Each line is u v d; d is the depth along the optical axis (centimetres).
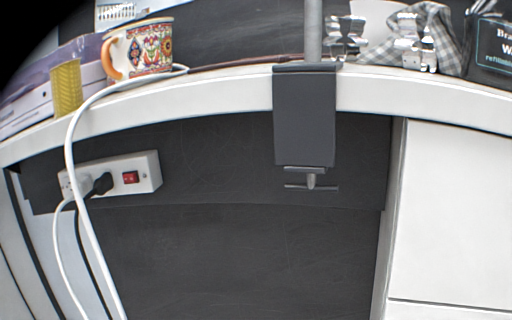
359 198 43.2
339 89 21.0
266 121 37.7
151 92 21.6
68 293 93.3
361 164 40.2
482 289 31.2
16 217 71.2
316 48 21.2
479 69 23.6
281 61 29.9
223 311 84.1
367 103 21.5
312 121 22.4
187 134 39.4
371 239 66.4
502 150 22.5
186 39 43.0
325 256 70.3
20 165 42.1
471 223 27.1
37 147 24.5
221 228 68.8
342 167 40.8
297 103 21.6
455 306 33.3
